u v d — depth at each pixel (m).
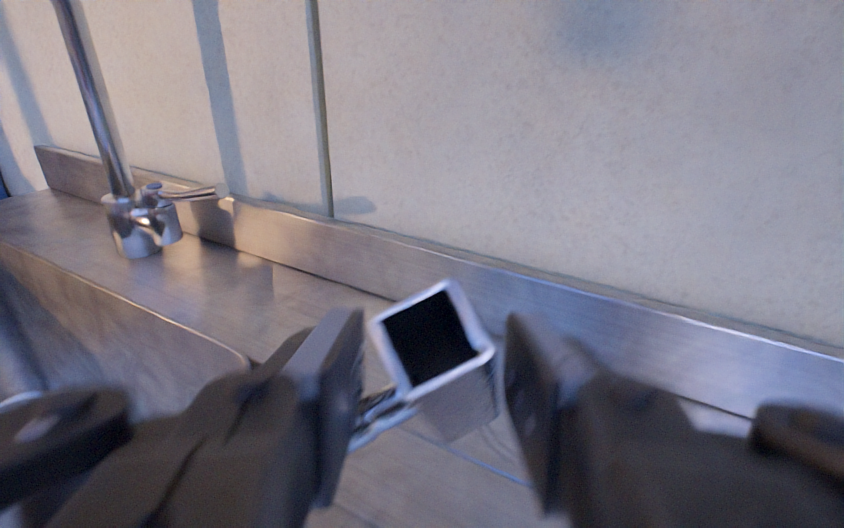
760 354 0.268
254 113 0.419
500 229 0.343
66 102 0.571
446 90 0.320
